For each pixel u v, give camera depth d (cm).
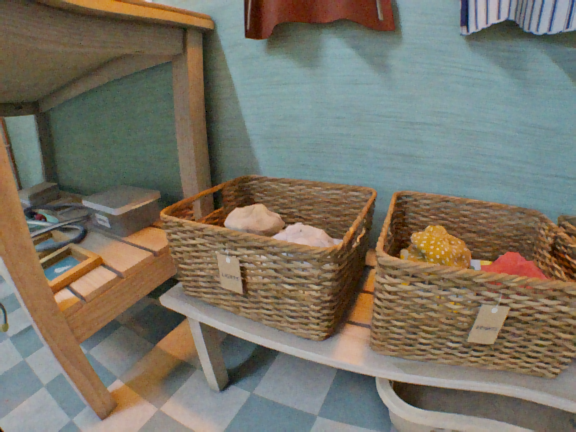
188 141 71.0
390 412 47.6
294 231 48.4
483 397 49.6
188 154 72.5
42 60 54.0
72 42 35.6
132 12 42.2
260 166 74.8
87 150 109.9
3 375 53.5
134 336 75.6
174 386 60.2
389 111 56.9
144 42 50.6
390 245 46.6
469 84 47.4
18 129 155.1
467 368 32.3
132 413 50.1
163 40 55.3
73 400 49.9
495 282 26.7
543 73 39.3
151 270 64.2
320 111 63.3
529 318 25.7
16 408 46.4
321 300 37.9
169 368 65.7
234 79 69.1
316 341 41.5
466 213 50.2
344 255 37.6
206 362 56.2
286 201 66.8
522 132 45.2
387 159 60.7
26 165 165.4
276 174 73.6
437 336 32.9
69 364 40.8
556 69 38.1
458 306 29.6
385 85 55.3
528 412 44.1
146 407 52.6
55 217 89.3
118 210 68.0
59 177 134.6
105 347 69.2
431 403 51.8
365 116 59.5
